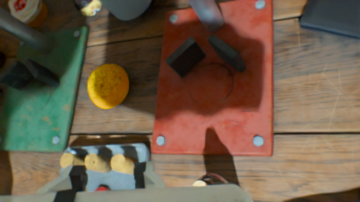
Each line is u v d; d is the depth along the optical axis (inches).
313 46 17.18
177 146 17.99
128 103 20.83
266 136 16.22
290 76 17.18
